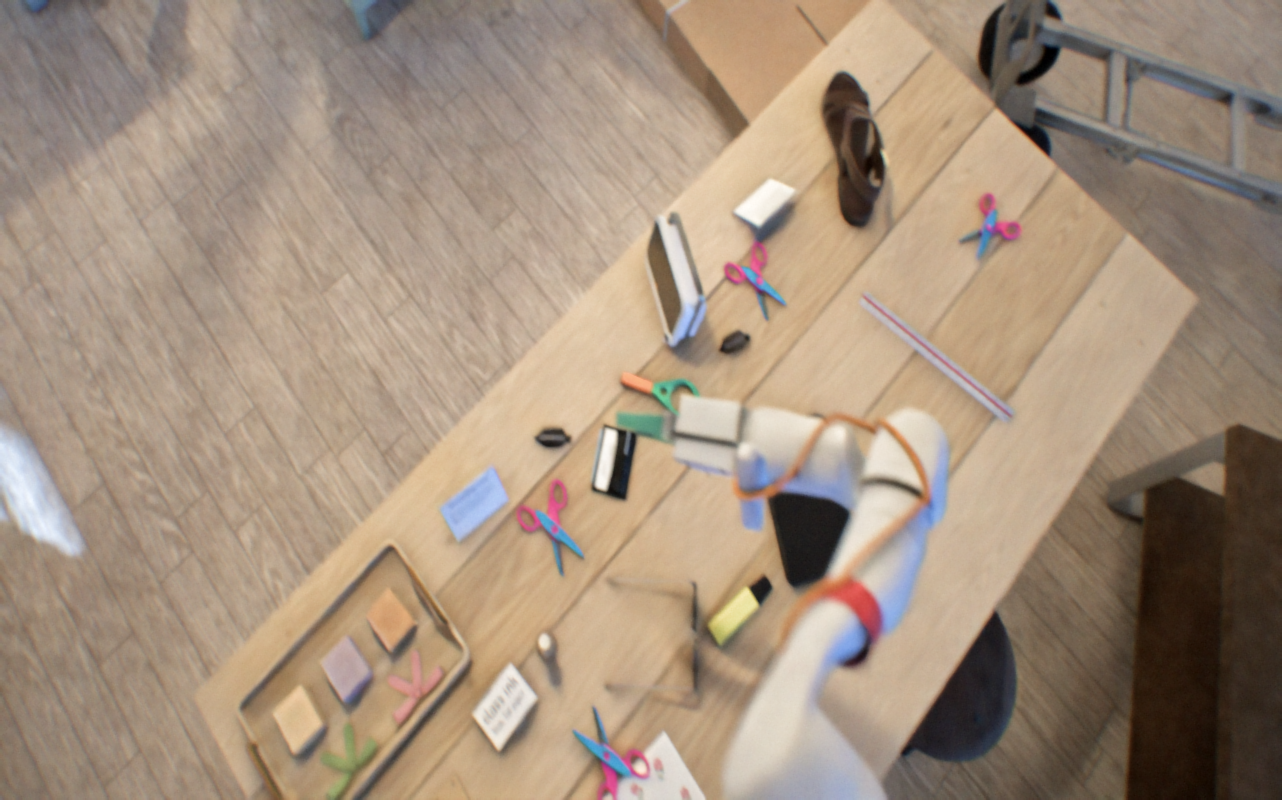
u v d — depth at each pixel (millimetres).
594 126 2324
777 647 1142
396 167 2252
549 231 2203
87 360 2028
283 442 1977
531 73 2378
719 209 1379
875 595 585
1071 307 1353
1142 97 2435
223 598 1849
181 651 1808
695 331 1272
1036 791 1779
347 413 2008
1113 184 2325
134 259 2127
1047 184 1422
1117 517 1994
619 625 1143
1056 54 2268
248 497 1929
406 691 1095
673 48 2416
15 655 1792
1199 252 2259
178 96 2304
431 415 2015
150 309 2081
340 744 1073
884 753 1100
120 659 1797
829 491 737
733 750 531
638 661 1128
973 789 1775
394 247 2168
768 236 1365
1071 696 1848
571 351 1281
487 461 1215
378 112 2311
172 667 1796
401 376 2046
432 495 1195
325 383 2032
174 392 2009
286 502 1928
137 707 1766
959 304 1336
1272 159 2376
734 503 1208
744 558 1181
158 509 1911
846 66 1492
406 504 1189
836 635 554
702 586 1166
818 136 1437
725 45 2309
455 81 2358
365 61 2370
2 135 2238
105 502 1912
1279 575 1508
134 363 2031
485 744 1085
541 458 1220
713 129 2336
